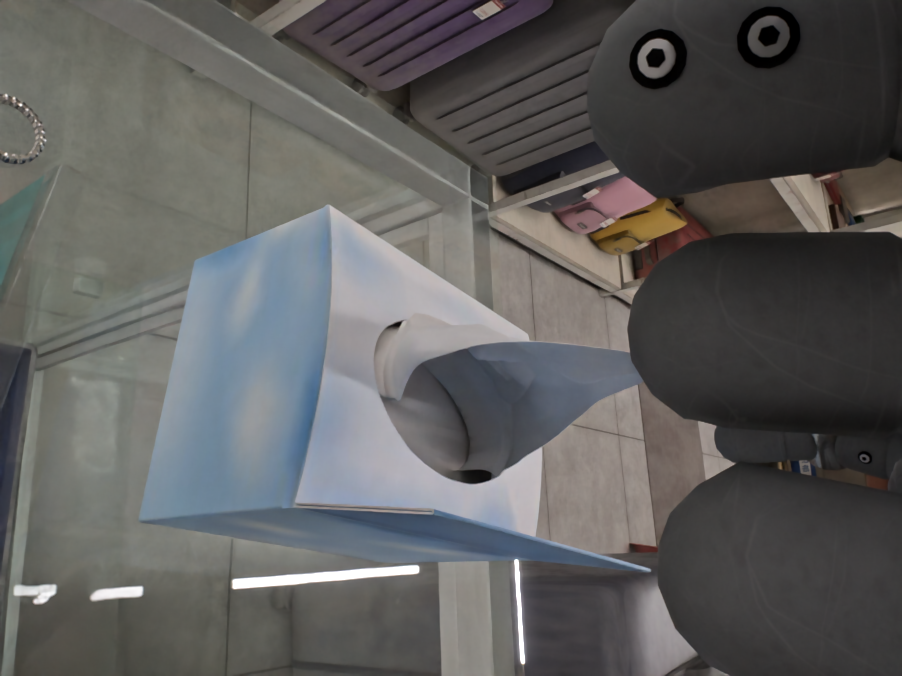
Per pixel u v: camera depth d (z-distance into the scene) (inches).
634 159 2.01
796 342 2.00
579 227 102.18
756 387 2.08
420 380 10.65
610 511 105.84
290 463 7.86
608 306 120.11
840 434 2.17
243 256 9.90
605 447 108.75
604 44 2.01
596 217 100.01
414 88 72.07
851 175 116.57
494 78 67.01
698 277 2.14
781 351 2.02
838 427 2.11
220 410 8.98
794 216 130.98
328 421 8.02
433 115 72.14
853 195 123.58
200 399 9.33
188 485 8.84
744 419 2.18
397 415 10.08
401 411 10.17
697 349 2.11
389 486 8.70
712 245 2.22
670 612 2.04
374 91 69.52
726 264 2.12
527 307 97.95
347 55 63.08
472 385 10.83
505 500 10.56
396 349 9.01
